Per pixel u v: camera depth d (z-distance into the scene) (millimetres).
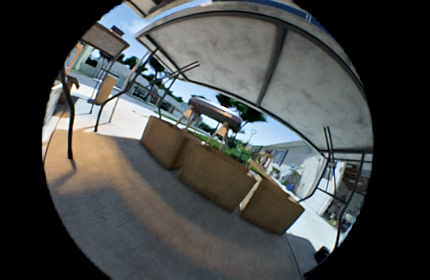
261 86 460
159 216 258
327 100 178
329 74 91
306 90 247
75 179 101
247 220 440
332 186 1093
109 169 273
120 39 259
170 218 276
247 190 459
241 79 508
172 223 259
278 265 119
